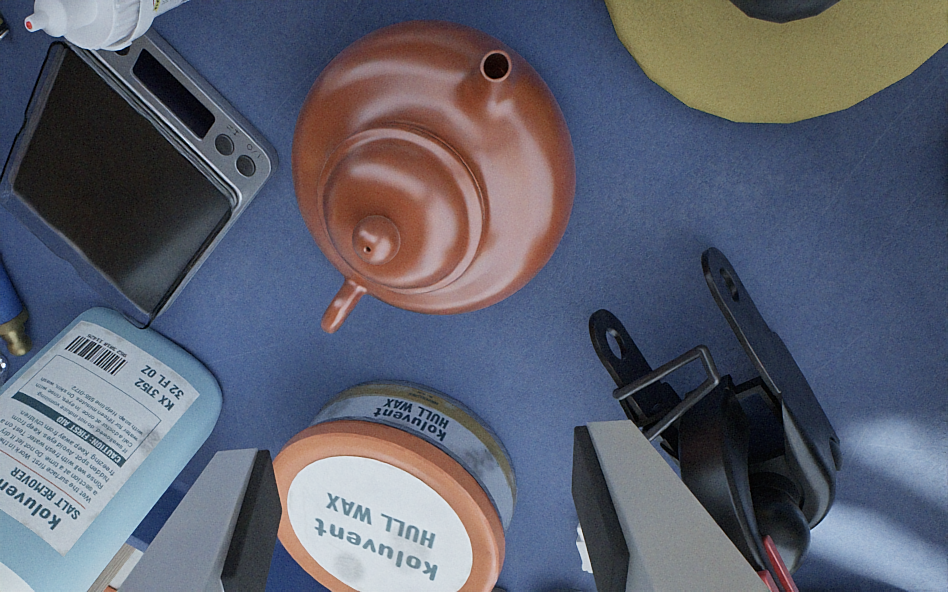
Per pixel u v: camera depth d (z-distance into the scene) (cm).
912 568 32.7
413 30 23.3
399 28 23.5
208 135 31.8
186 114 31.6
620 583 9.7
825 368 28.3
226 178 32.9
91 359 40.1
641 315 30.4
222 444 47.9
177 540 10.6
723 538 8.9
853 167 23.2
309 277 36.2
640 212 27.4
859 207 23.9
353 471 37.2
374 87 24.0
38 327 47.1
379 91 24.0
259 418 44.8
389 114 24.1
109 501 37.5
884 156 22.6
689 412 28.1
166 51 29.8
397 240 24.3
